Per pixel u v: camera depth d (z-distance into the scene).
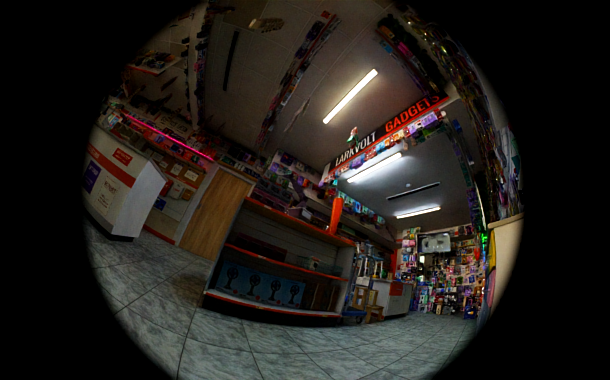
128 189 0.867
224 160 3.239
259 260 1.319
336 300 1.391
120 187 0.818
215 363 0.338
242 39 1.396
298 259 1.510
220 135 3.477
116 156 0.813
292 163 3.551
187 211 2.708
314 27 1.025
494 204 1.216
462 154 1.468
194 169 2.975
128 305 0.315
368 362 0.567
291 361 0.530
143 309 0.383
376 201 3.439
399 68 1.315
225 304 0.870
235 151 3.427
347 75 1.660
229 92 2.302
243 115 2.769
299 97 2.168
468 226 2.765
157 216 2.347
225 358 0.399
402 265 3.823
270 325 0.933
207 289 0.865
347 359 0.611
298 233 1.592
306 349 0.691
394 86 1.559
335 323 1.226
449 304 1.824
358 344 0.842
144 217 1.251
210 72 1.928
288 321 1.039
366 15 0.860
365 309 1.457
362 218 4.108
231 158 3.470
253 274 1.101
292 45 1.438
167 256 1.495
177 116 2.963
